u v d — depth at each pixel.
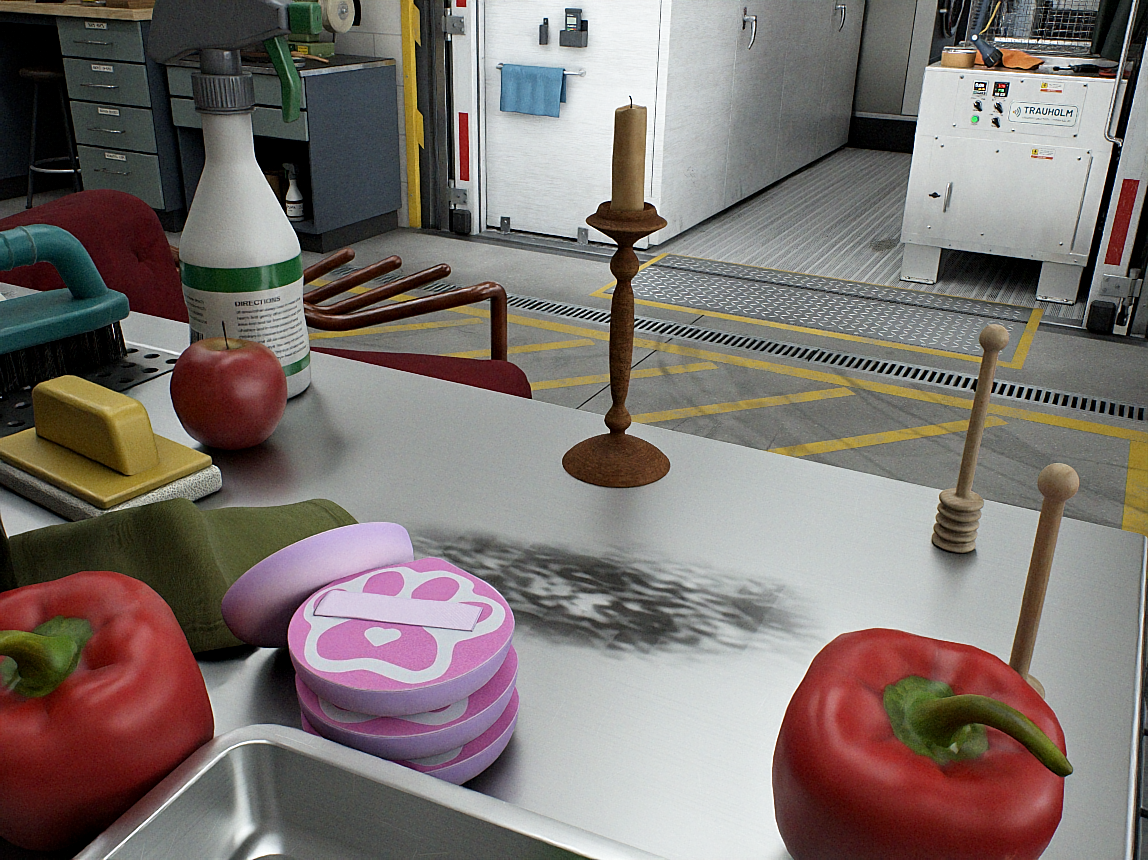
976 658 0.318
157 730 0.311
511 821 0.300
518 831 0.298
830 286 4.115
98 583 0.340
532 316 3.715
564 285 4.065
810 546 0.516
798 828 0.305
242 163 0.615
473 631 0.361
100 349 0.710
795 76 5.729
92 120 4.553
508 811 0.304
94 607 0.335
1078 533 0.534
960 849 0.279
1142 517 2.471
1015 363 3.384
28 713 0.303
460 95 4.537
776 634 0.448
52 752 0.297
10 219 1.705
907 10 6.687
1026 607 0.365
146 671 0.314
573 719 0.396
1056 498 0.345
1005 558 0.510
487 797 0.309
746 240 4.769
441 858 0.312
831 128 6.621
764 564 0.500
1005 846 0.278
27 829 0.309
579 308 3.817
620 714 0.399
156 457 0.534
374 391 0.681
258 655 0.427
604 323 3.665
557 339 3.502
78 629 0.330
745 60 4.979
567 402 3.019
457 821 0.306
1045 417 2.999
